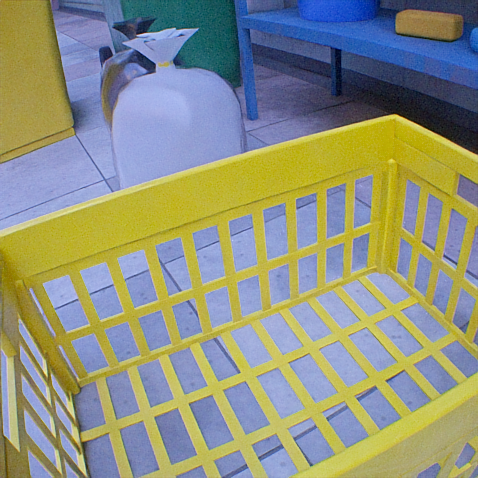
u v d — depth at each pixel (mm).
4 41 1093
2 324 363
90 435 517
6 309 390
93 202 457
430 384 523
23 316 472
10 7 1055
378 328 610
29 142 1283
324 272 662
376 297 659
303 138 525
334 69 1332
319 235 619
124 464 482
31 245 449
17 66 1149
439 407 229
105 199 460
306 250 622
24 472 277
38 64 1180
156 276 544
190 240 537
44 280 482
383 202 631
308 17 962
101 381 586
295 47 1678
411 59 684
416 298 644
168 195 487
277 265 615
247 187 522
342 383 545
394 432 222
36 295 489
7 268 444
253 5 1813
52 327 520
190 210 508
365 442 220
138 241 506
